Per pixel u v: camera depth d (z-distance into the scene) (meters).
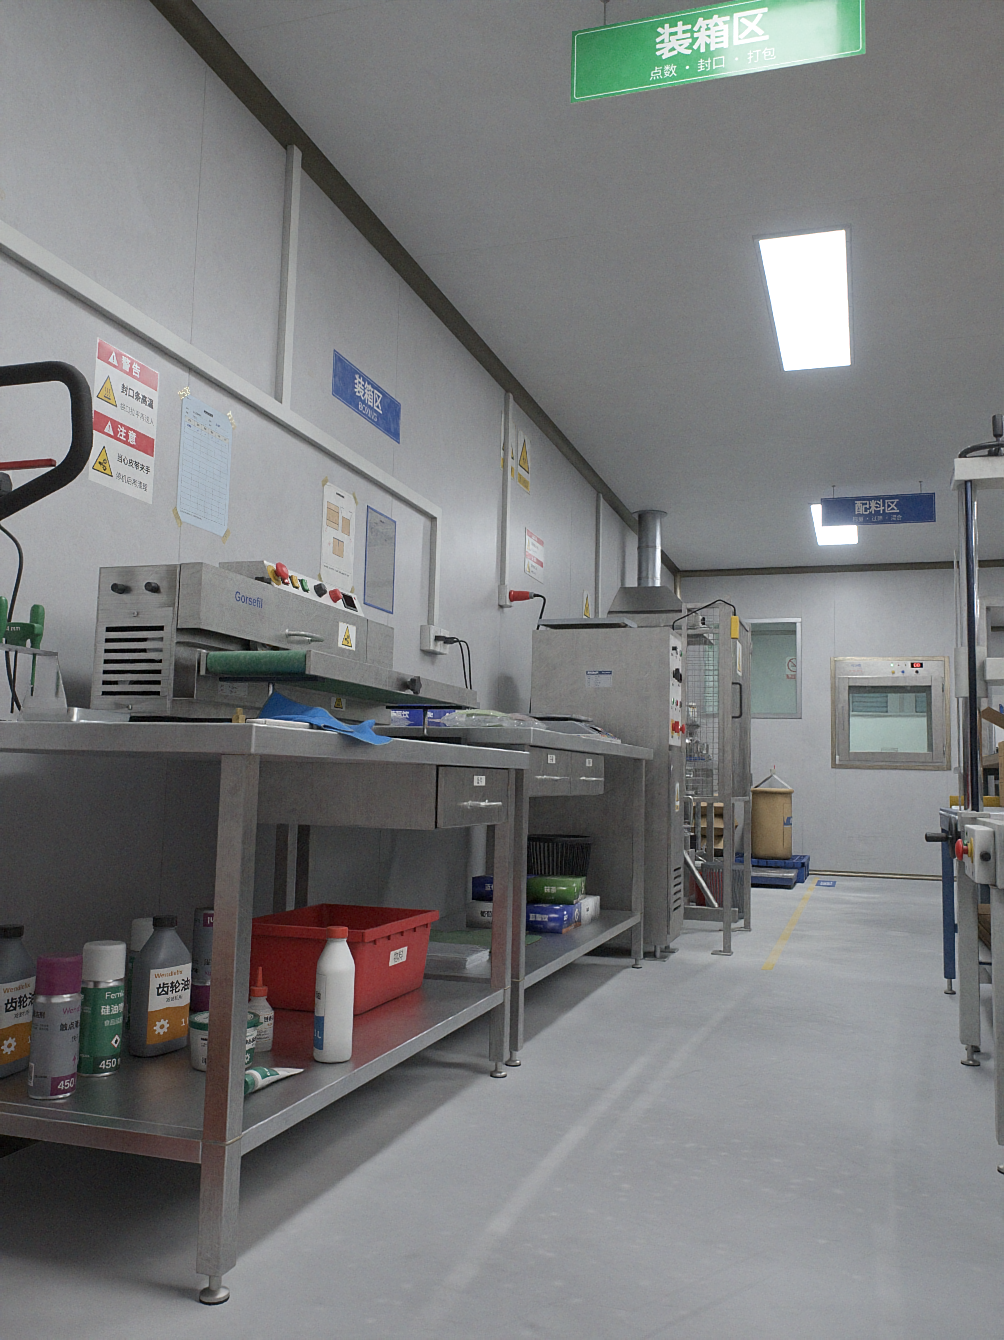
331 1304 1.426
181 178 2.544
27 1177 1.844
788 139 2.988
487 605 4.578
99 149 2.271
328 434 3.231
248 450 2.810
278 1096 1.647
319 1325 1.371
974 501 2.495
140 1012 1.858
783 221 3.423
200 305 2.612
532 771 2.773
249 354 2.819
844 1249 1.634
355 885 3.372
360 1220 1.698
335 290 3.284
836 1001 3.522
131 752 1.593
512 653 4.896
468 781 2.326
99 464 2.260
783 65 2.315
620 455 5.917
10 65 2.035
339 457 3.260
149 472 2.418
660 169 3.149
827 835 8.550
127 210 2.356
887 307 4.018
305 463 3.096
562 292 3.958
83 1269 1.510
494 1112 2.264
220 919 1.470
